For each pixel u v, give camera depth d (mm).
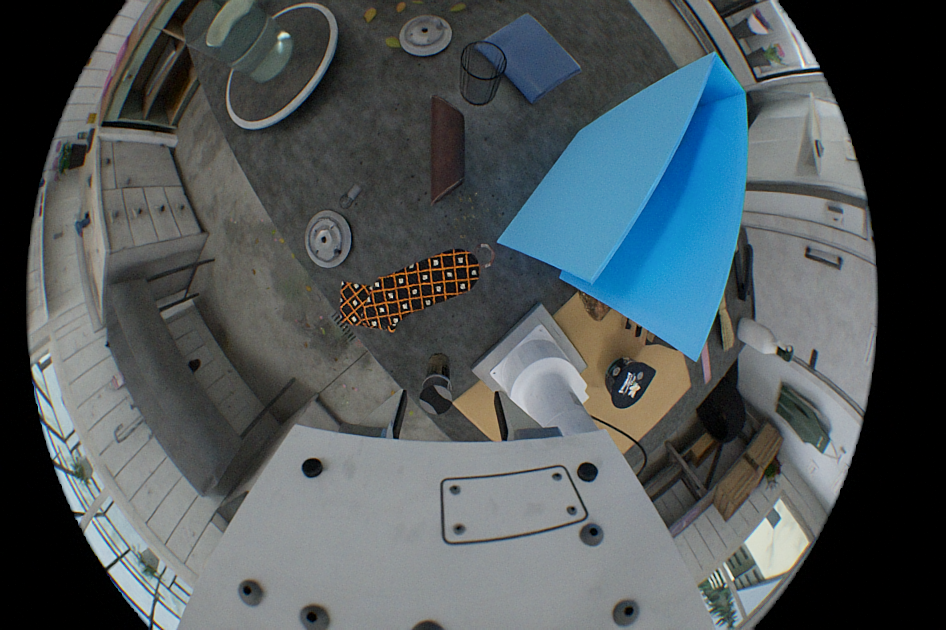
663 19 813
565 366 389
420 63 350
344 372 1509
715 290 136
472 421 524
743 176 105
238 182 1200
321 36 288
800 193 313
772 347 328
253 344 1476
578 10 300
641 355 488
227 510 745
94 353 406
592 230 155
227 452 802
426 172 403
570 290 452
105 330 539
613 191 155
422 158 397
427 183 408
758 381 1050
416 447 69
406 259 440
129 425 523
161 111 814
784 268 591
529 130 382
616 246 123
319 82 352
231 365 1519
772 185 496
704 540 903
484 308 461
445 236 430
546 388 353
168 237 891
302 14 267
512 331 456
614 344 480
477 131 385
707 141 145
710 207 147
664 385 512
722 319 445
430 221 424
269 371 1526
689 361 497
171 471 664
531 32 323
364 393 1545
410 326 470
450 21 324
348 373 1510
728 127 113
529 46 332
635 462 584
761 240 731
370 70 352
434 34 319
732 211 121
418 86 363
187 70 801
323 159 393
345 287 448
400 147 392
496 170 401
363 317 450
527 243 270
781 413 706
